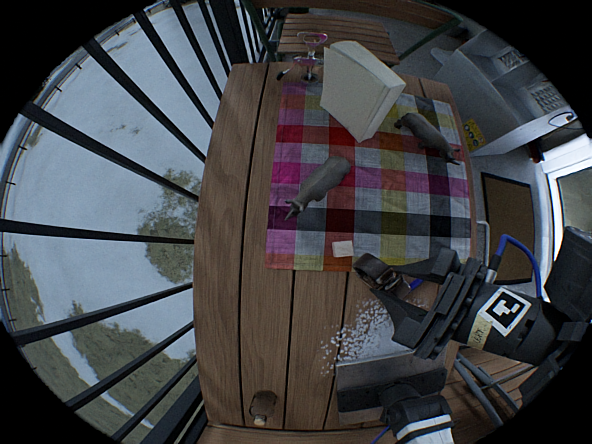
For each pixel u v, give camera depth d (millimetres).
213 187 409
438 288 399
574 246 84
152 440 219
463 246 399
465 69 640
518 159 991
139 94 259
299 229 402
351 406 350
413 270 202
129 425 188
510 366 418
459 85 746
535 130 594
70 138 169
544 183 978
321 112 418
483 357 698
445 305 136
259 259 400
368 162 410
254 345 388
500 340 120
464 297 131
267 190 408
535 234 959
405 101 421
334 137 414
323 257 399
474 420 296
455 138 415
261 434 367
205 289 396
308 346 388
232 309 393
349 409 349
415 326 141
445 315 138
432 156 412
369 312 392
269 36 1011
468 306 137
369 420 355
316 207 405
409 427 202
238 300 396
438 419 202
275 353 387
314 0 277
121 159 269
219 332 390
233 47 554
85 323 202
